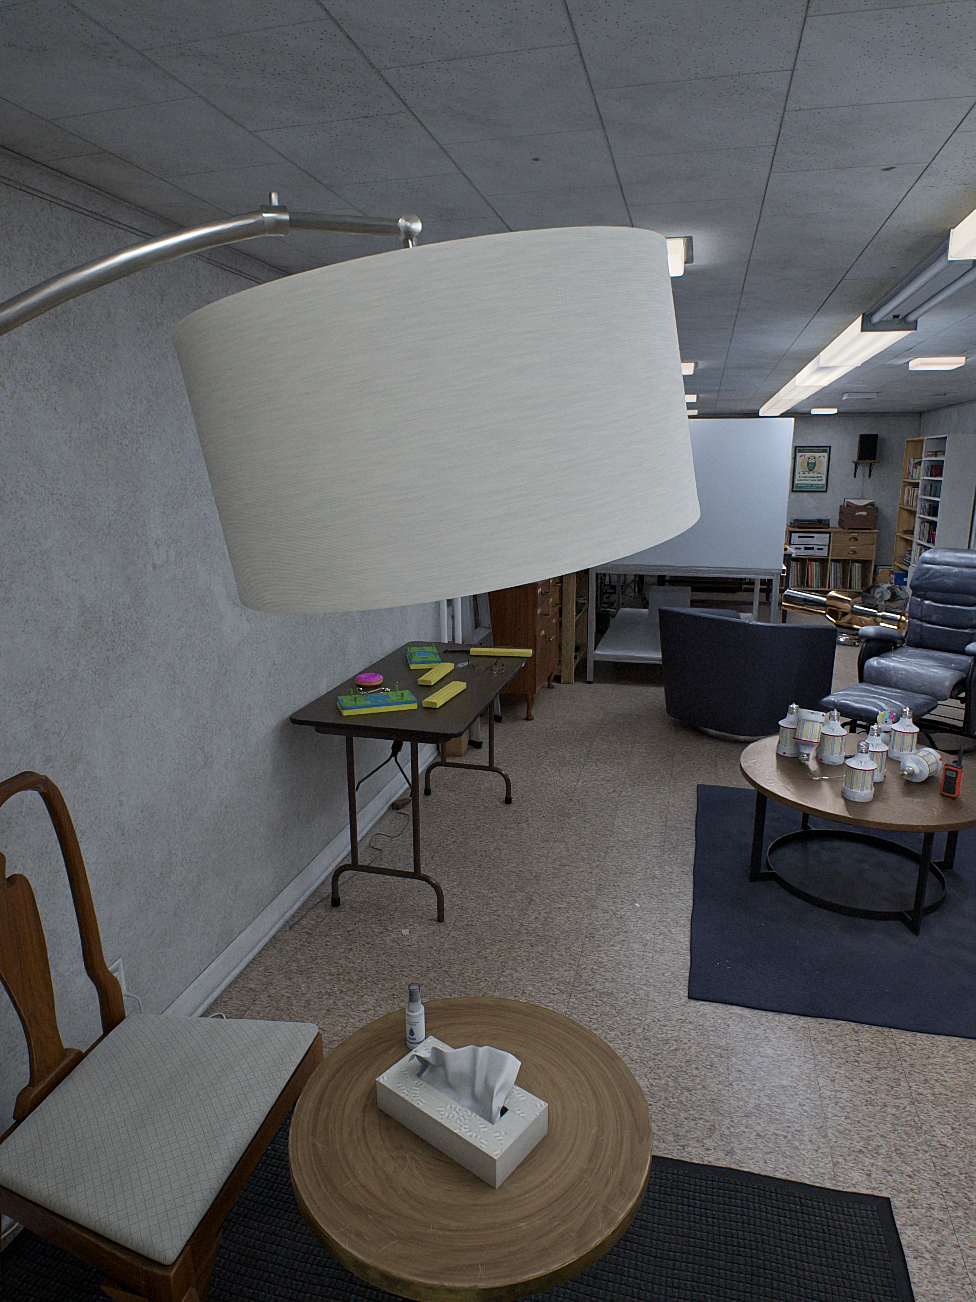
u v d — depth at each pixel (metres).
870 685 4.278
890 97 1.286
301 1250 1.588
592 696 5.465
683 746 4.494
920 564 4.738
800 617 8.224
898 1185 1.729
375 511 0.627
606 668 6.206
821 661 4.599
